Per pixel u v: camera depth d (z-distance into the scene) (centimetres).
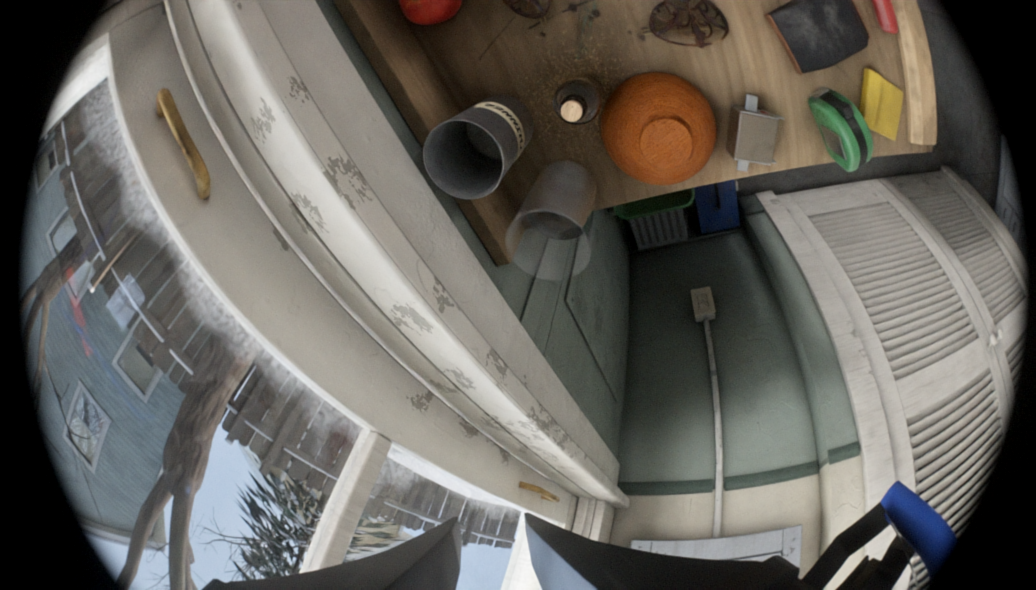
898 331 40.1
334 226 16.7
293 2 12.9
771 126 20.7
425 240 25.0
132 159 7.4
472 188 27.5
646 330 97.5
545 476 47.0
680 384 77.9
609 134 26.9
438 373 26.2
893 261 50.6
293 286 18.9
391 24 22.5
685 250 115.3
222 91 10.9
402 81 23.8
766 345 71.0
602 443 56.0
